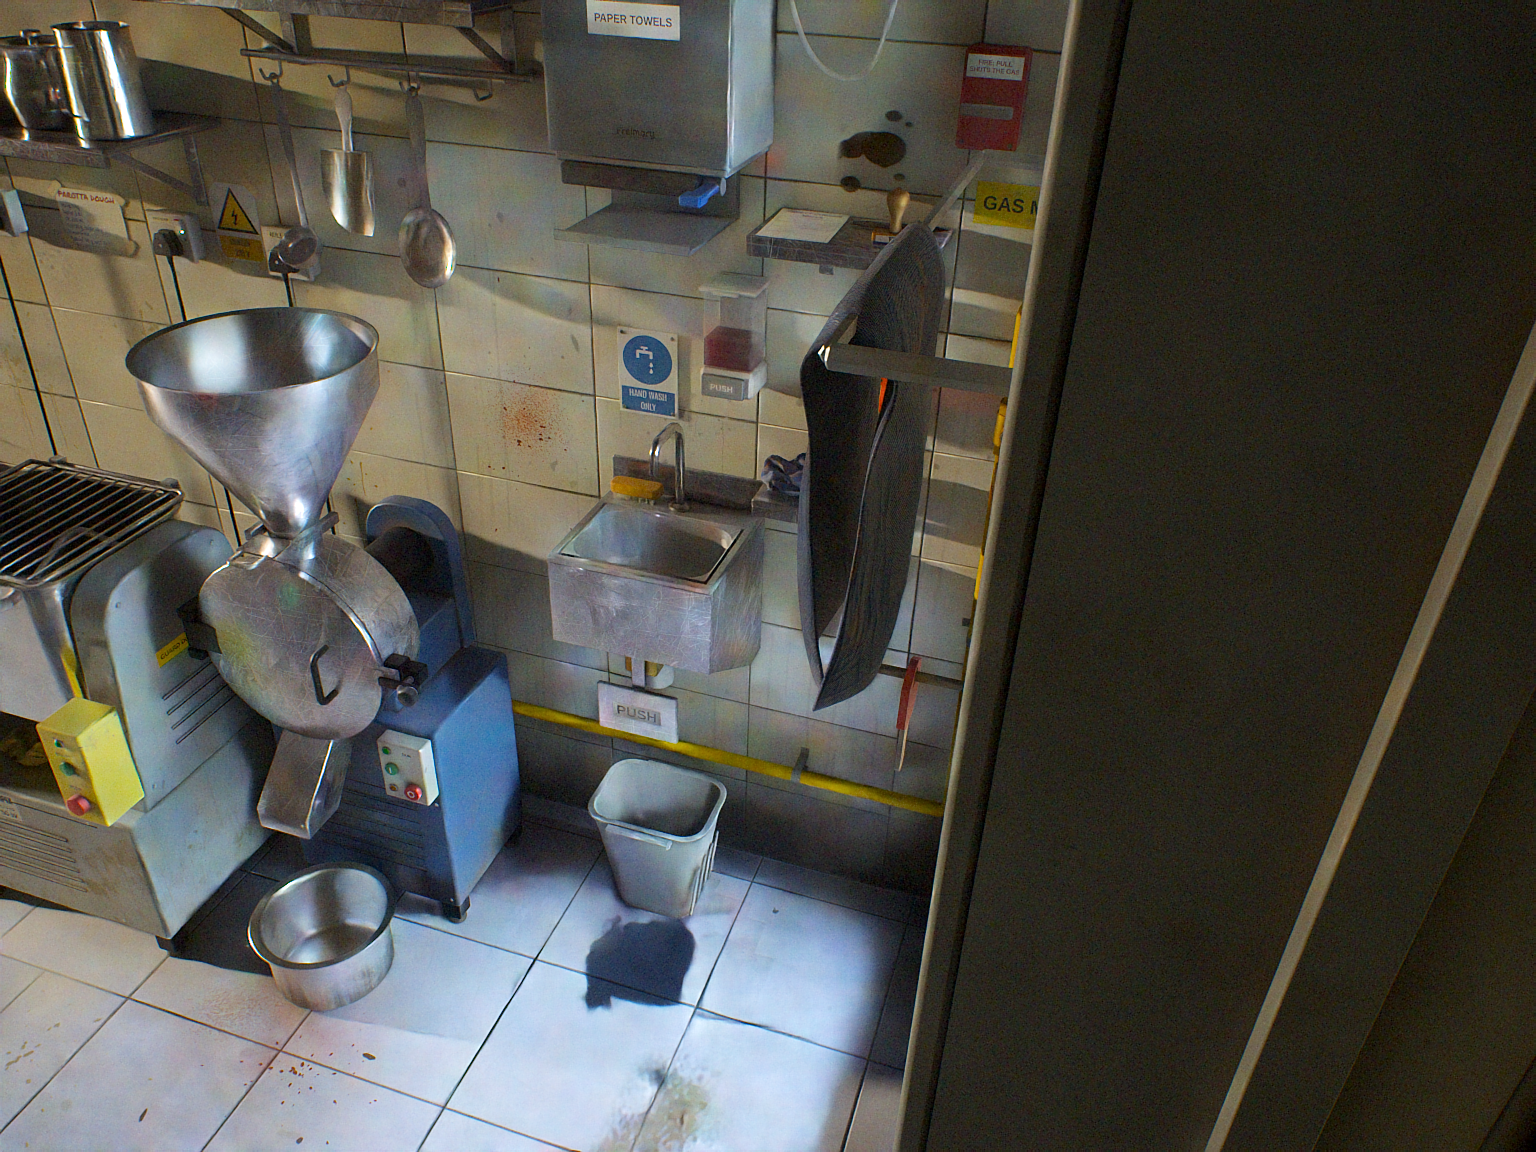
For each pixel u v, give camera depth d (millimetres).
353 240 2050
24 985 2172
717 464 2044
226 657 1942
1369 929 296
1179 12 220
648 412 2030
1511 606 244
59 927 2289
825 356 329
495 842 2382
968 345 1794
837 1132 1971
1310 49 216
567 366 2042
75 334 2374
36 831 2127
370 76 1884
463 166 1912
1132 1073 366
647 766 2342
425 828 2188
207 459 1654
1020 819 329
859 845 2397
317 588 1803
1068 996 358
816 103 1685
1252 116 225
